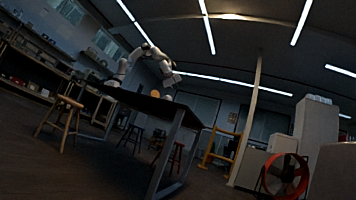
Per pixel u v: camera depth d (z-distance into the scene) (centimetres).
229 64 371.3
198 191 135.6
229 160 285.1
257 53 282.8
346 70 157.0
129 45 433.5
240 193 164.1
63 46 260.1
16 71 170.3
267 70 321.8
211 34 262.3
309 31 151.6
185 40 340.8
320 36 145.6
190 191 129.0
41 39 200.1
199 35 304.8
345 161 33.6
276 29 185.8
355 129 269.8
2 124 56.4
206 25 239.7
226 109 525.8
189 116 112.0
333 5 98.8
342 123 328.1
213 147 458.4
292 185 128.1
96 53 332.4
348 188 26.6
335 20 114.5
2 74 118.8
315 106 177.4
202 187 154.2
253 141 450.6
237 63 351.8
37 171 48.2
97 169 95.6
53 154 76.0
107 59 399.3
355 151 30.1
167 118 173.3
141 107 178.2
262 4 168.1
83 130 196.3
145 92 621.5
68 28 255.2
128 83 513.5
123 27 333.4
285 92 341.1
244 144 213.4
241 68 365.4
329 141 149.7
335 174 36.4
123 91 113.4
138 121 570.0
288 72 287.4
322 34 140.8
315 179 47.6
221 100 543.6
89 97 373.1
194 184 157.9
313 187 46.4
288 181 123.7
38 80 223.6
